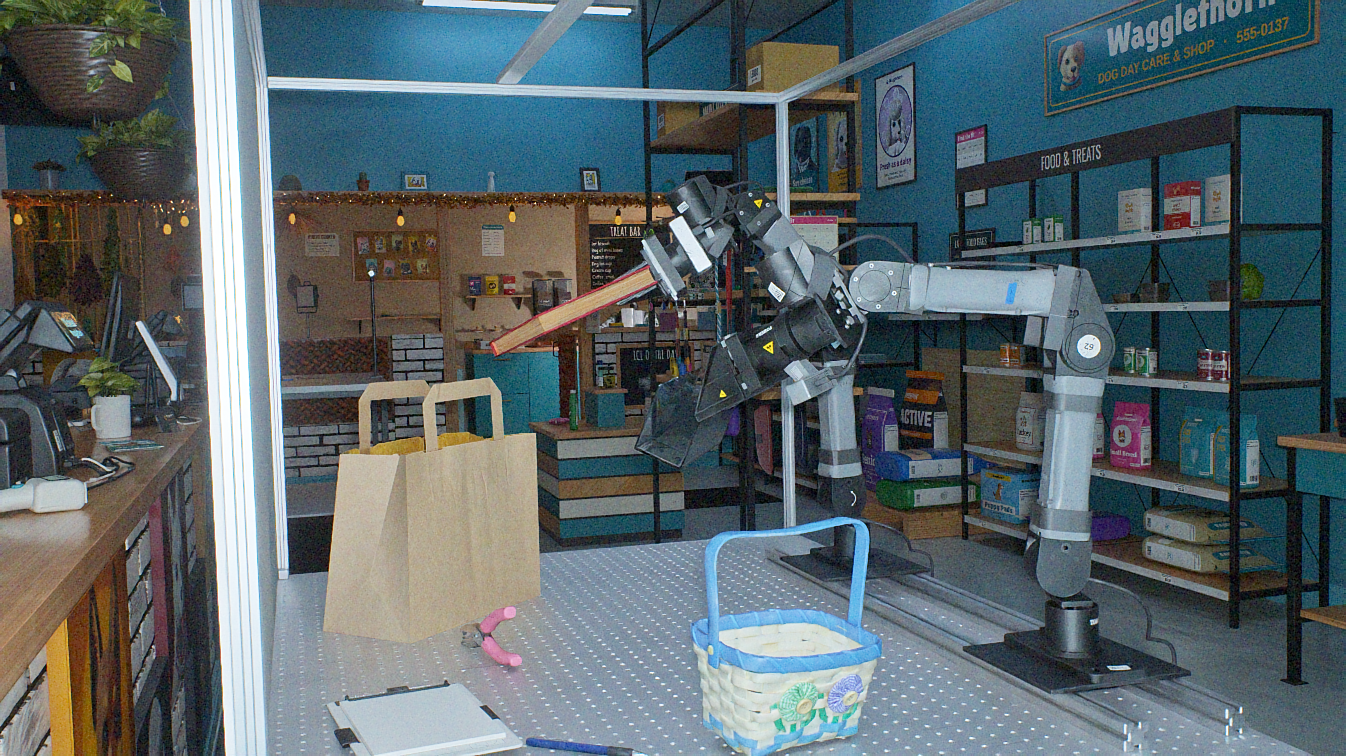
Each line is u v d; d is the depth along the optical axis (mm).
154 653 2405
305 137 8437
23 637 1141
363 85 2192
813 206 4690
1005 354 5965
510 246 11669
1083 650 1422
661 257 1874
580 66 8989
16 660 1110
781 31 5322
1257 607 4734
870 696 1442
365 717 1370
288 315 11094
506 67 2161
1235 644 4240
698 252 1838
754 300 4636
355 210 11224
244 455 786
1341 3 4431
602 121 9059
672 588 2026
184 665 2717
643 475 6394
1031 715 1362
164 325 4318
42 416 2161
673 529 6469
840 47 8426
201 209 771
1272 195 4779
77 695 1458
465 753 1255
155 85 2628
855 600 1345
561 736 1332
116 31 2480
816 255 1396
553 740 1291
